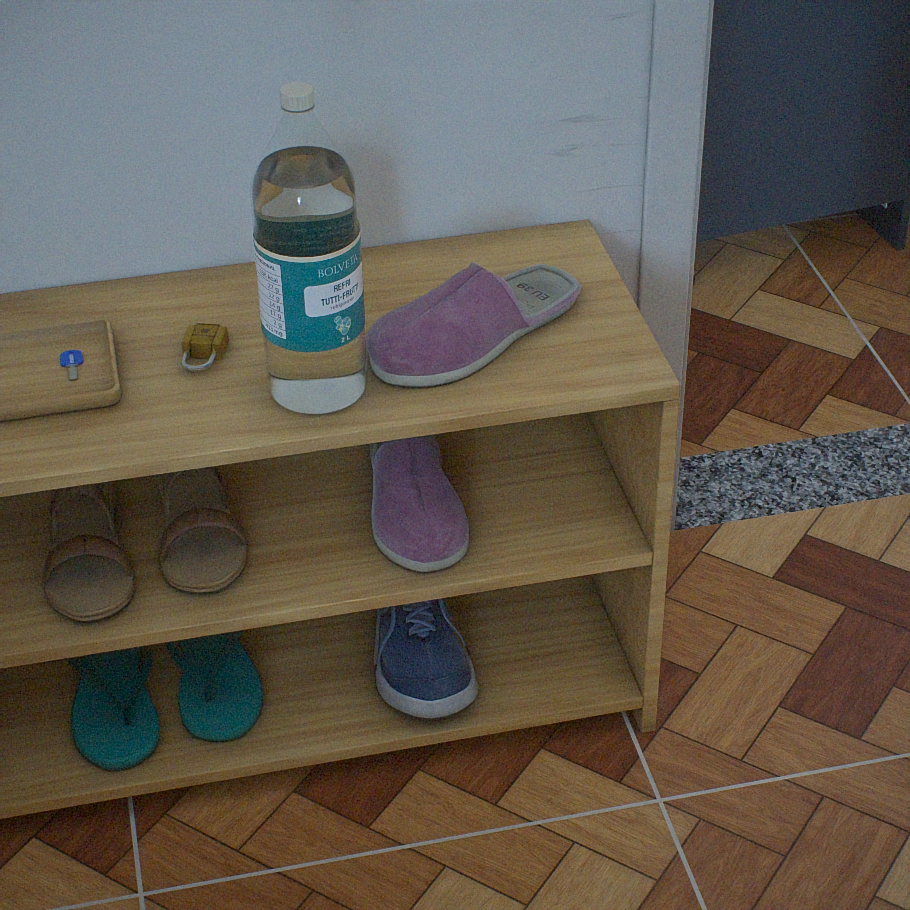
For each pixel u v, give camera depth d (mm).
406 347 1876
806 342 2843
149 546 2047
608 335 1971
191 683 2166
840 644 2315
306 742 2112
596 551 2031
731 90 2752
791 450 2629
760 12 2691
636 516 2076
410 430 1856
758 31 2709
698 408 2711
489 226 2145
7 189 1984
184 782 2078
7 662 1918
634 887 2018
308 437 1835
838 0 2726
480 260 2093
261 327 1843
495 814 2102
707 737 2193
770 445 2639
